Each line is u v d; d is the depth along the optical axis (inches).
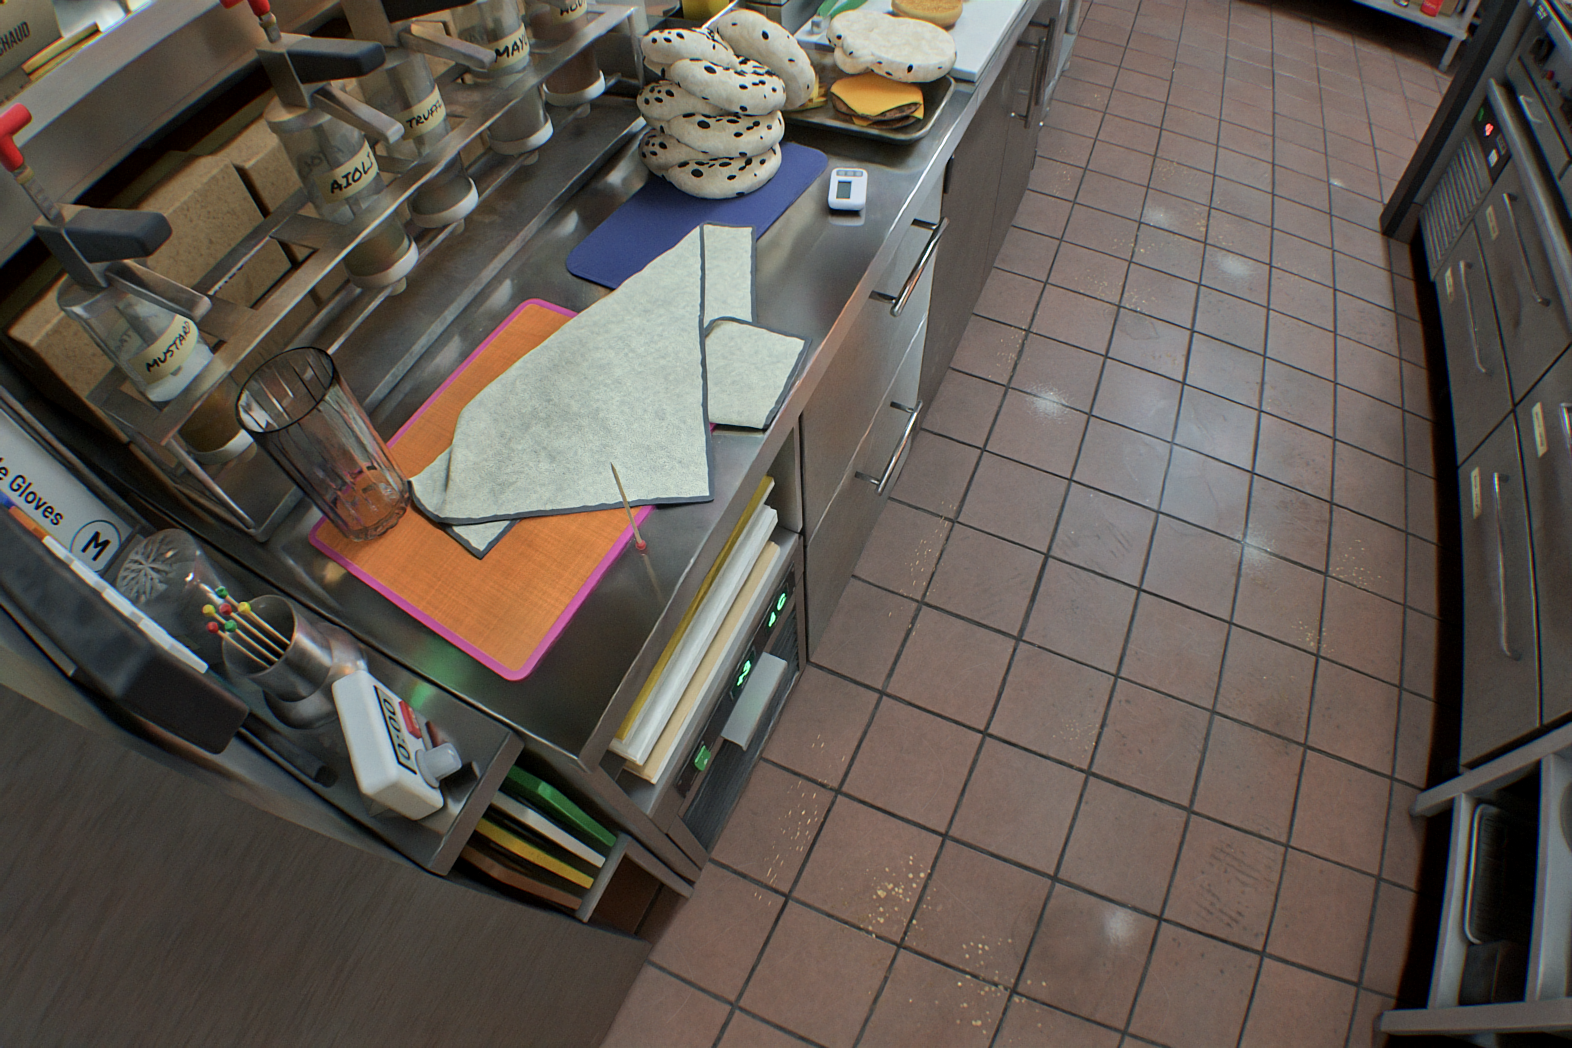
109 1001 9.63
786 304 27.78
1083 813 50.96
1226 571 59.91
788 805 52.98
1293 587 58.61
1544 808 33.70
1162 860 48.61
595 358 26.20
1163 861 48.57
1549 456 43.29
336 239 23.35
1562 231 47.65
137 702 10.11
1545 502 42.60
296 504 24.53
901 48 32.79
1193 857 48.45
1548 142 49.97
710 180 30.32
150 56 23.50
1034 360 73.07
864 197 30.11
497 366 26.95
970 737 54.61
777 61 29.98
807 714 56.42
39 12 18.73
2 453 16.35
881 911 48.68
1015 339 74.63
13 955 7.90
